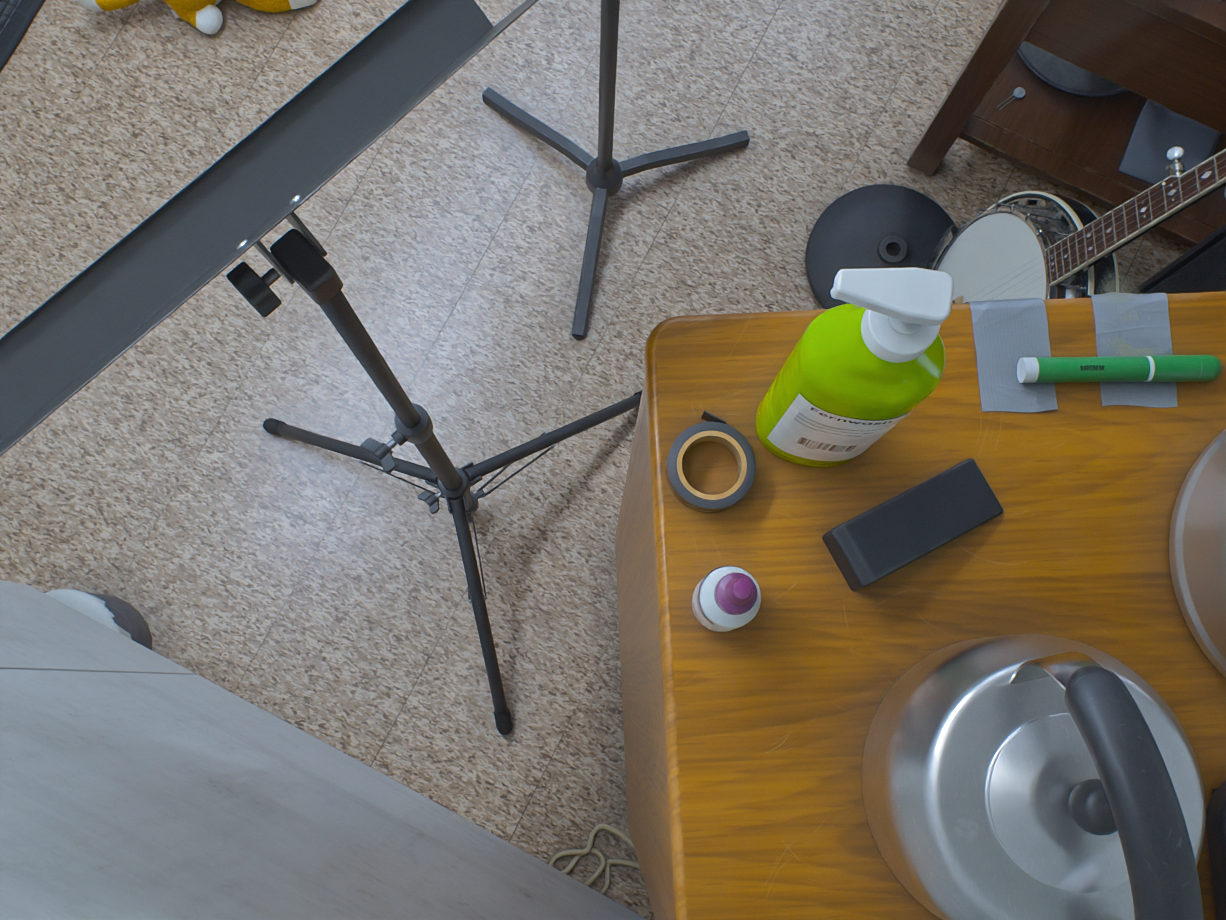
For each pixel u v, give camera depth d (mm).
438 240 1925
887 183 1961
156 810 924
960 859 644
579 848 1760
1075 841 628
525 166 1952
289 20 1987
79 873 715
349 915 915
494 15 1998
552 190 1946
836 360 592
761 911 729
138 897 726
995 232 1712
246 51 1975
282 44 1979
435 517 1843
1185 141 1828
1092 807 601
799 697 753
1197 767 664
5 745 890
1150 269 1944
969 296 1751
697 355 792
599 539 1843
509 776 1776
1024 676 655
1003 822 635
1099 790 604
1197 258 1681
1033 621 765
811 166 1963
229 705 1555
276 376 1878
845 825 740
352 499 1845
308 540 1832
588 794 1774
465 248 1924
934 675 690
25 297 1891
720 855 735
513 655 1808
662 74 1987
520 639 1812
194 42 1976
